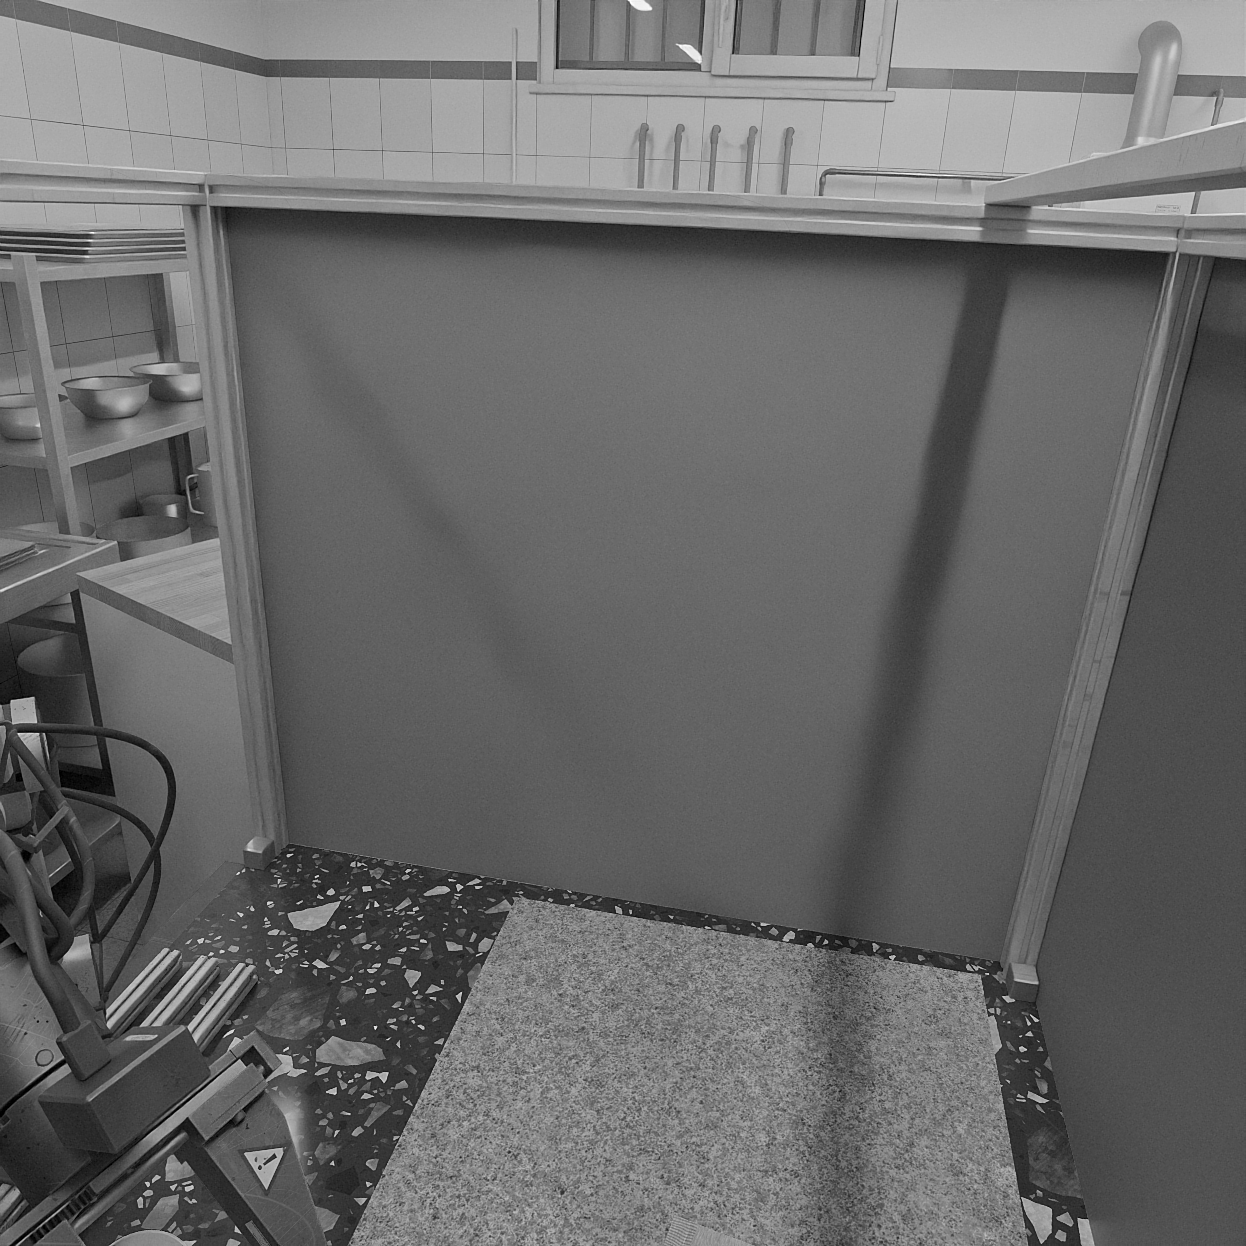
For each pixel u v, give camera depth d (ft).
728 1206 2.711
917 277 2.881
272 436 3.489
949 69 10.375
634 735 3.636
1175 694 2.564
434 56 11.520
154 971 3.367
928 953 3.702
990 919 3.617
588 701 3.623
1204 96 9.937
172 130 10.595
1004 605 3.183
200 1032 3.116
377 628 3.691
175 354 10.861
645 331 3.096
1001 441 3.001
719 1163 2.836
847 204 2.759
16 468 9.176
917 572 3.201
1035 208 2.668
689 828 3.735
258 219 3.213
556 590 3.485
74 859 2.585
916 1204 2.738
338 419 3.414
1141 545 2.934
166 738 6.232
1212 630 2.381
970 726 3.358
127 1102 1.136
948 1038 3.311
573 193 2.895
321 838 4.121
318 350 3.337
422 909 3.814
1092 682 3.139
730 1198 2.734
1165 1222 2.234
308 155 12.285
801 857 3.683
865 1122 2.986
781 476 3.176
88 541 7.328
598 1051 3.200
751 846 3.709
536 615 3.537
